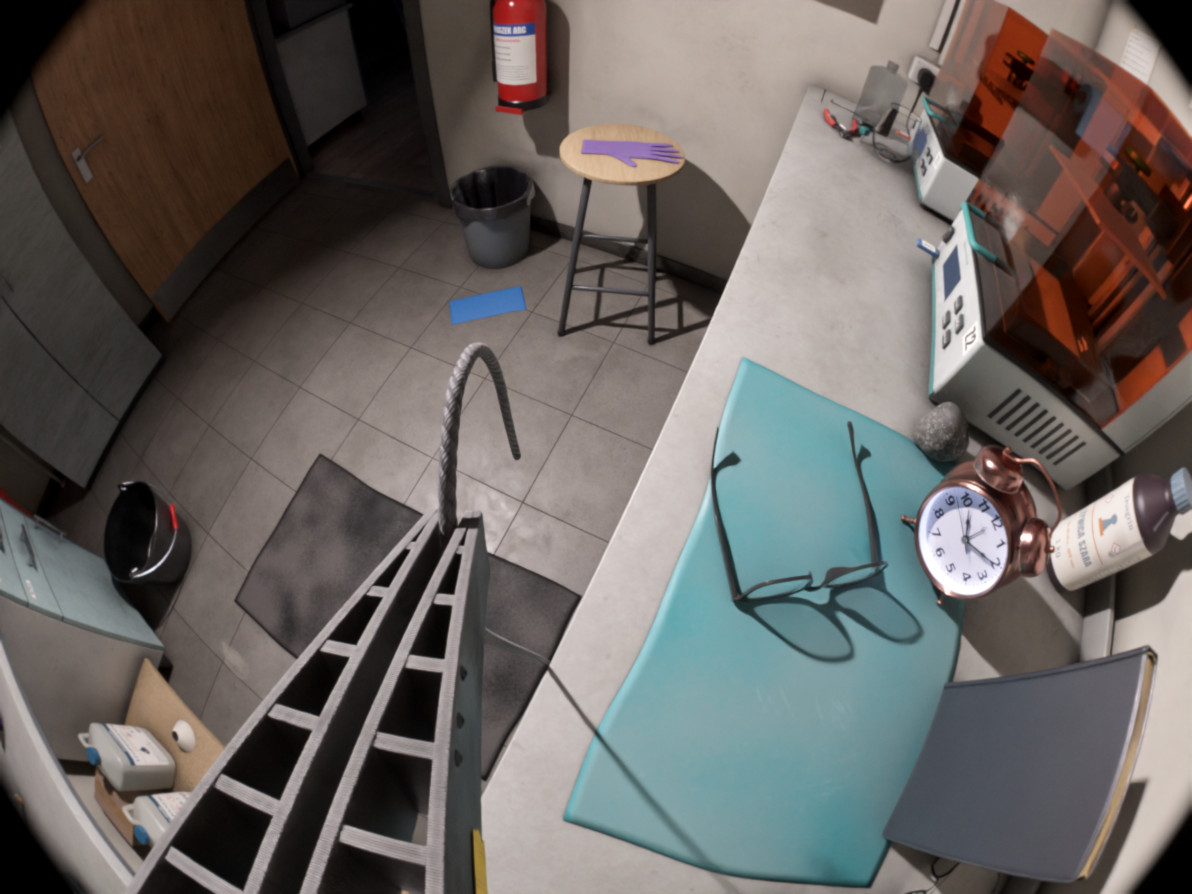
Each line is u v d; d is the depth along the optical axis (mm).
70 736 491
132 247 1194
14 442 865
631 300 1668
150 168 1087
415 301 1635
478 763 69
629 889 271
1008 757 211
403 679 64
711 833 294
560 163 1490
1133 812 123
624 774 317
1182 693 147
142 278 1322
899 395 482
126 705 764
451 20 1066
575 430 1437
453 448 105
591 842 291
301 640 1111
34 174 435
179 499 1252
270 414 1413
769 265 555
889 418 468
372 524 1274
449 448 104
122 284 1317
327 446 1375
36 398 808
